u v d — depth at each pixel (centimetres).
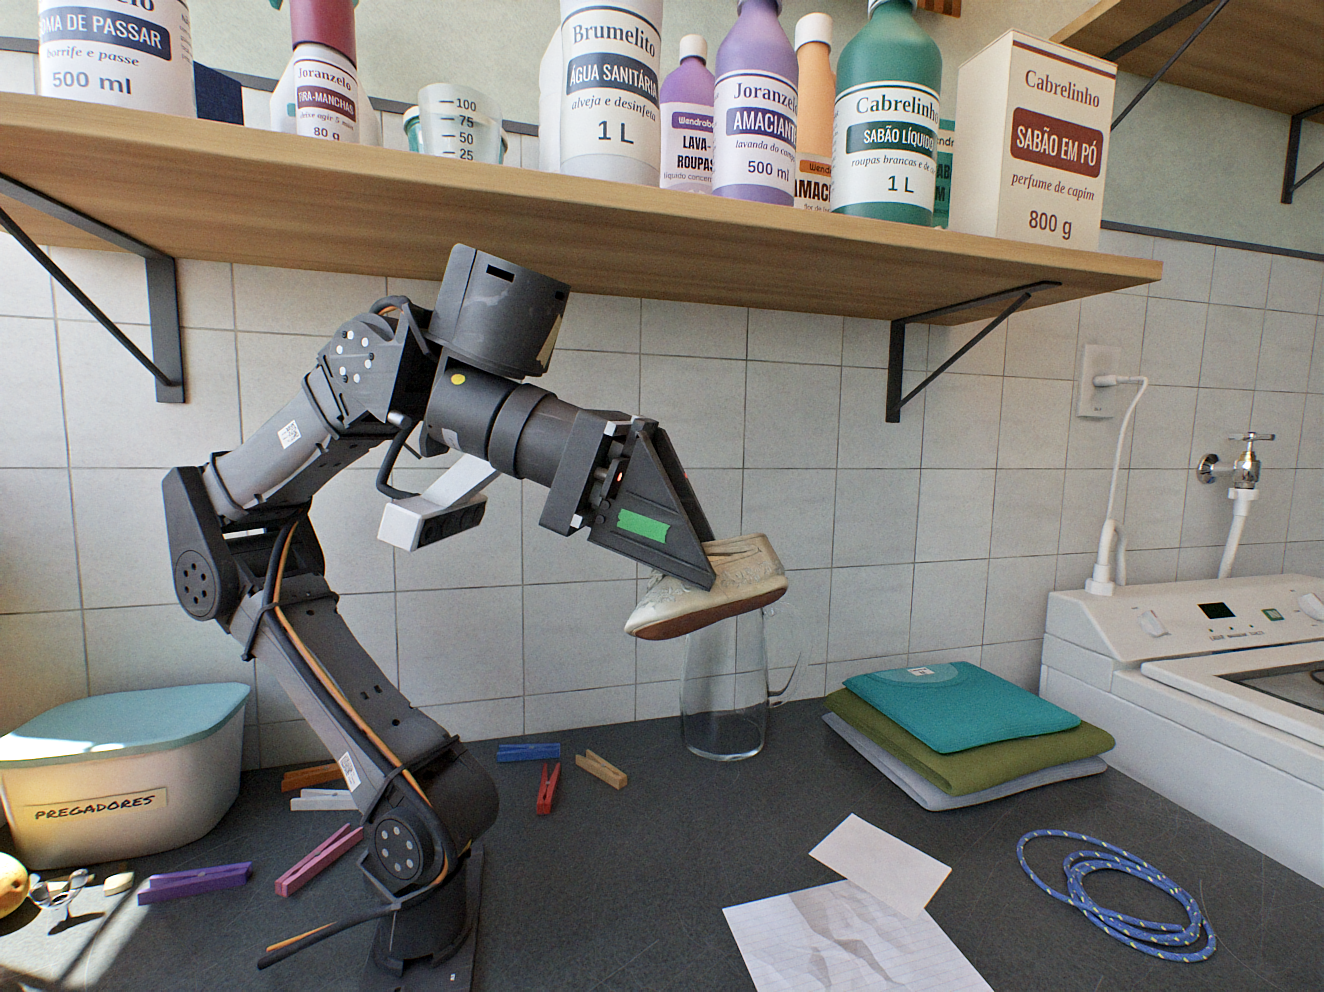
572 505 32.5
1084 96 58.6
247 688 61.7
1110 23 81.6
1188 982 43.2
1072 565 100.7
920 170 53.6
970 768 61.0
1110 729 81.5
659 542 34.2
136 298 59.3
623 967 43.1
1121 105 93.1
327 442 40.8
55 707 57.1
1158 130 95.9
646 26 46.0
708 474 79.4
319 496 66.0
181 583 46.1
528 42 67.3
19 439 57.9
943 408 89.4
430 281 66.9
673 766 68.8
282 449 42.3
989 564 95.3
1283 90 96.5
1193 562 109.6
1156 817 61.6
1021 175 56.8
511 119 67.6
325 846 53.2
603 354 73.6
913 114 52.6
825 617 87.2
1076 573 101.2
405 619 70.1
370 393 36.5
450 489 37.4
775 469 82.2
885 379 85.8
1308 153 106.6
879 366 85.3
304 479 44.7
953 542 92.7
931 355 87.7
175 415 61.3
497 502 71.7
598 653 77.5
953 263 55.1
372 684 45.2
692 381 77.3
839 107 54.3
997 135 56.1
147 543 61.8
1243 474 101.5
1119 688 80.3
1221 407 107.2
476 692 73.4
